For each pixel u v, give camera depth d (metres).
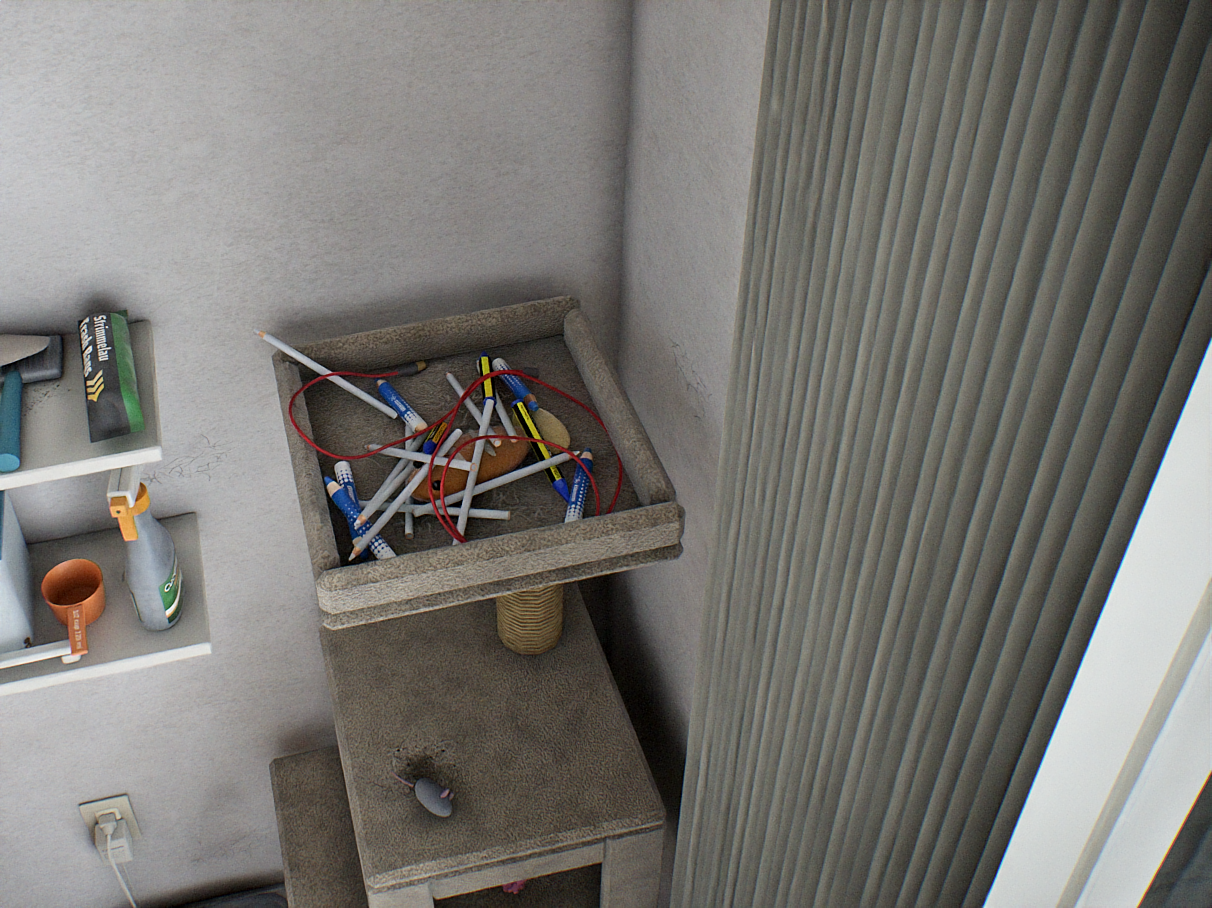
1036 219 0.516
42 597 1.525
